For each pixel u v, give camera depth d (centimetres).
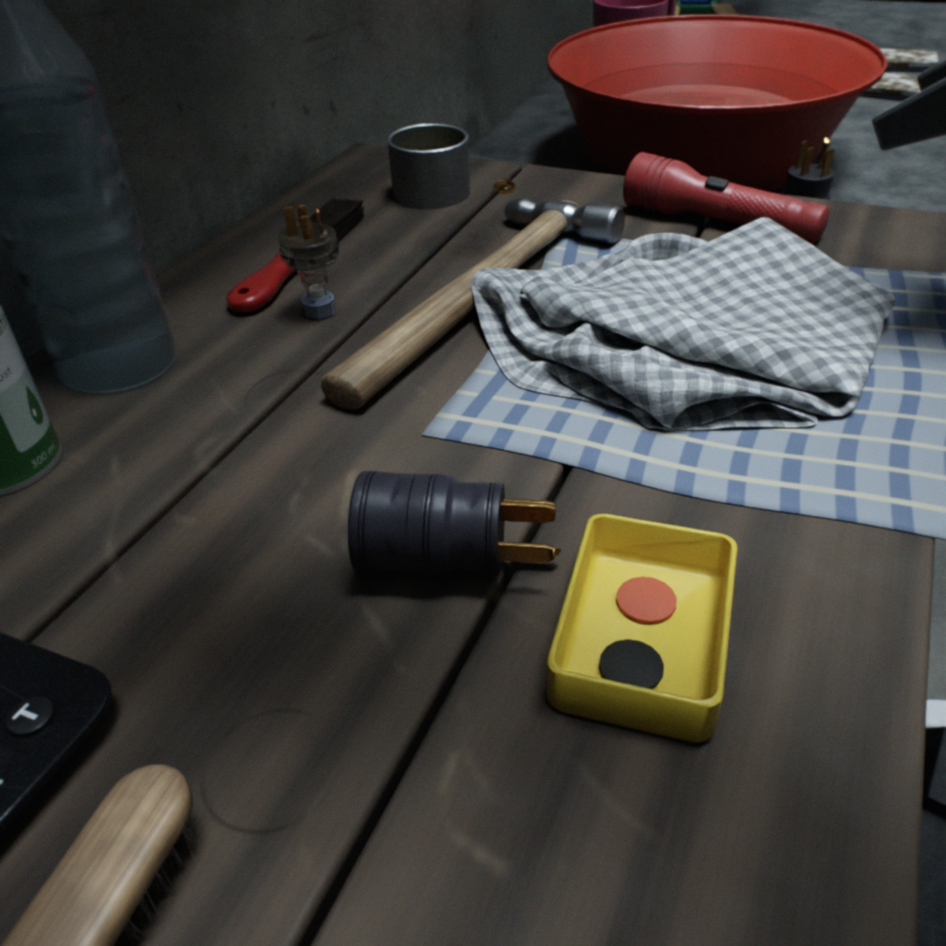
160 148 68.4
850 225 73.1
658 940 30.2
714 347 54.7
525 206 73.6
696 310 60.0
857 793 34.1
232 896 31.8
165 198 70.1
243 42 74.3
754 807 33.8
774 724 36.6
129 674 39.6
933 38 150.4
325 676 39.1
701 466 49.4
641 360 52.2
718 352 54.6
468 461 50.7
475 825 33.5
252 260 71.8
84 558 45.5
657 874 31.9
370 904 31.4
